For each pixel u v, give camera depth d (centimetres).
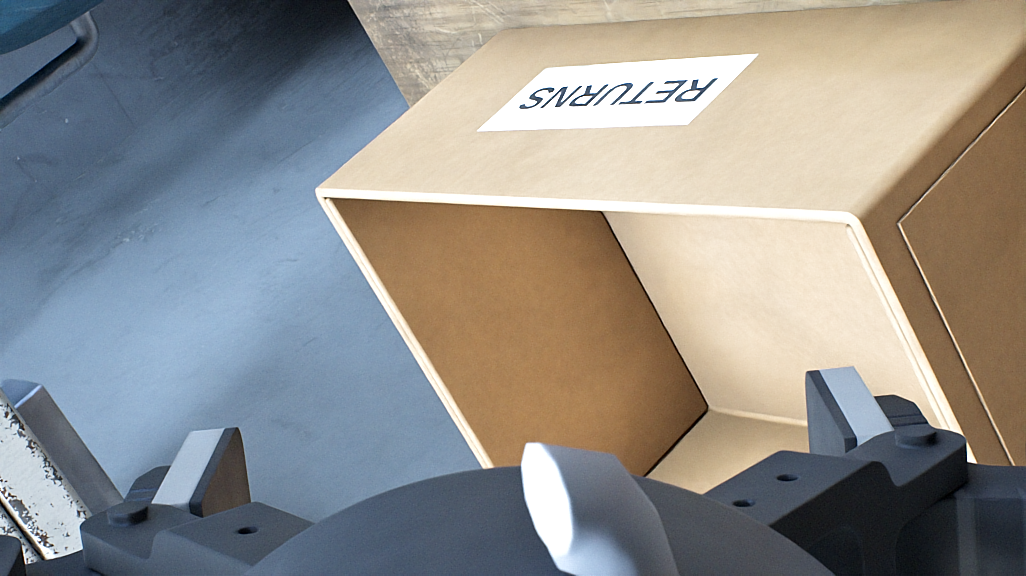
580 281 85.0
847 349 79.7
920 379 58.4
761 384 85.7
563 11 78.9
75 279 211.8
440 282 80.7
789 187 58.7
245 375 170.5
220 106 237.8
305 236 190.2
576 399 85.3
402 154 76.1
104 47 243.5
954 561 24.6
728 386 87.7
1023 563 24.3
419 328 80.2
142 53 246.5
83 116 242.3
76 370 190.2
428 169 73.5
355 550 16.0
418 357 80.8
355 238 78.2
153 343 186.5
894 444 25.0
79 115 242.0
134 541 24.3
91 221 225.3
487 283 82.1
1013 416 59.9
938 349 57.9
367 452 148.6
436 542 15.5
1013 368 59.8
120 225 219.3
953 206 57.8
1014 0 61.7
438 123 76.9
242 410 165.1
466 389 81.8
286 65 238.6
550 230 83.9
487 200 68.9
